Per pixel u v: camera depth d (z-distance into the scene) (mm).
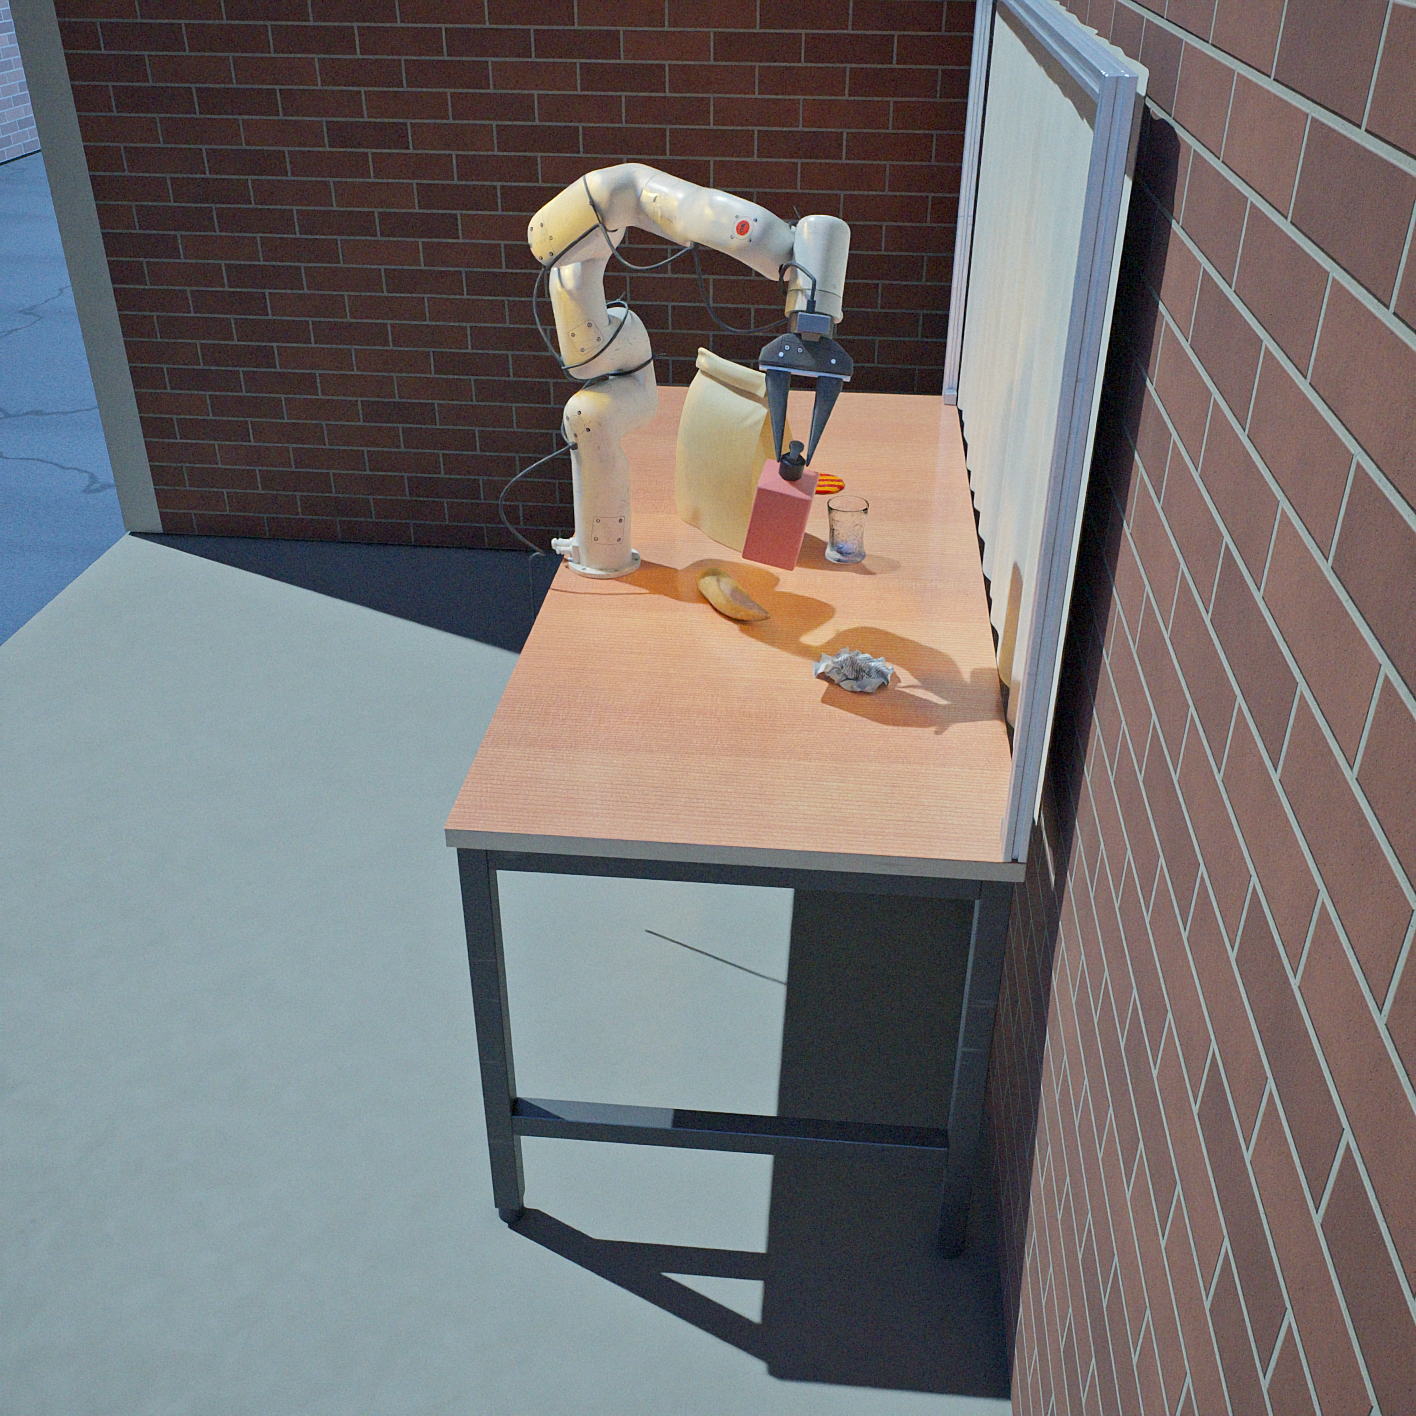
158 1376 1958
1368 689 773
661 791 1874
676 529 2608
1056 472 1491
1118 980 1379
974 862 1750
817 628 2274
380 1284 2086
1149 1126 1220
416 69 3630
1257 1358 899
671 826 1807
